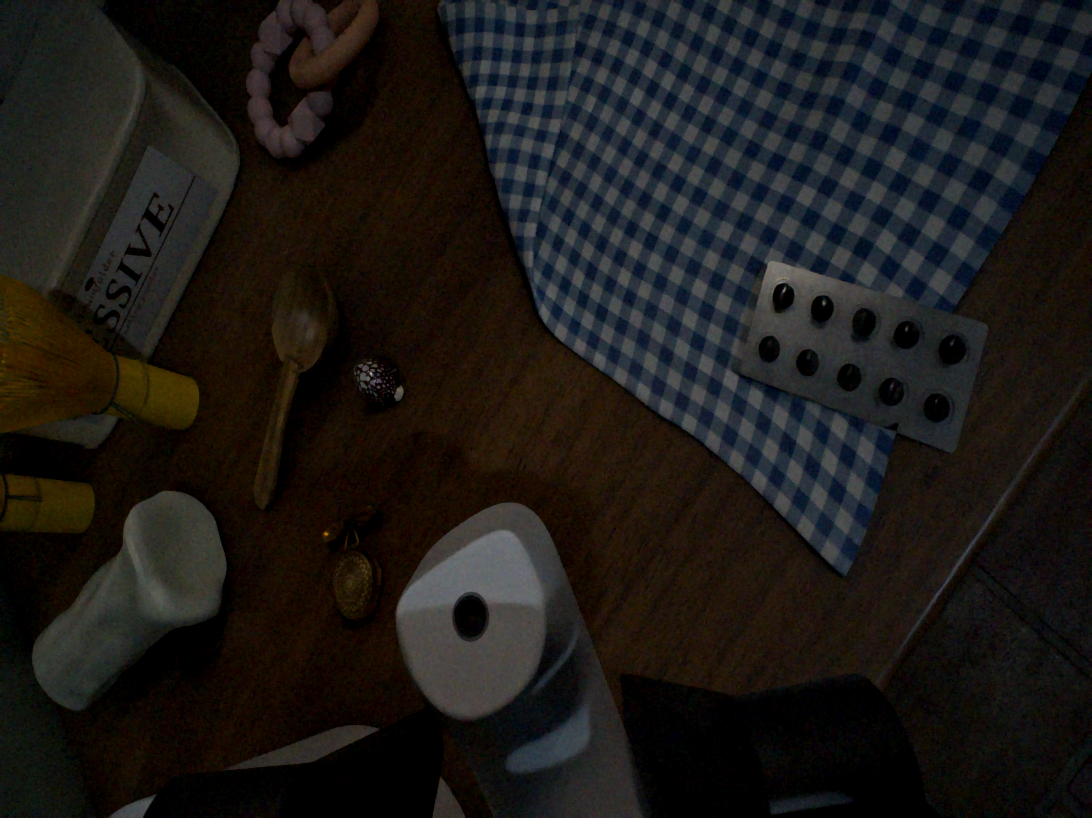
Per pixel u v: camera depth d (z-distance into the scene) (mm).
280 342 333
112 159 329
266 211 376
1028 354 208
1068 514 895
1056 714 871
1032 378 207
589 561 262
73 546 410
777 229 247
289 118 351
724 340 250
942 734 922
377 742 118
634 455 260
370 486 315
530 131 296
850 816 71
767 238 248
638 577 252
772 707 78
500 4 306
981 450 210
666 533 250
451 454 298
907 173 230
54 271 337
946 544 210
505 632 105
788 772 73
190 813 76
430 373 309
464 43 314
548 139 293
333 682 308
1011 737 888
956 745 913
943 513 212
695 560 244
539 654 105
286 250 364
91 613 318
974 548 207
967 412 213
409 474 306
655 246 268
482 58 310
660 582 248
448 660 104
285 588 330
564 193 290
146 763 355
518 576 106
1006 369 210
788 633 227
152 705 359
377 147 345
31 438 439
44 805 358
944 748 919
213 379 375
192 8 436
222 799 77
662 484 253
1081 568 881
